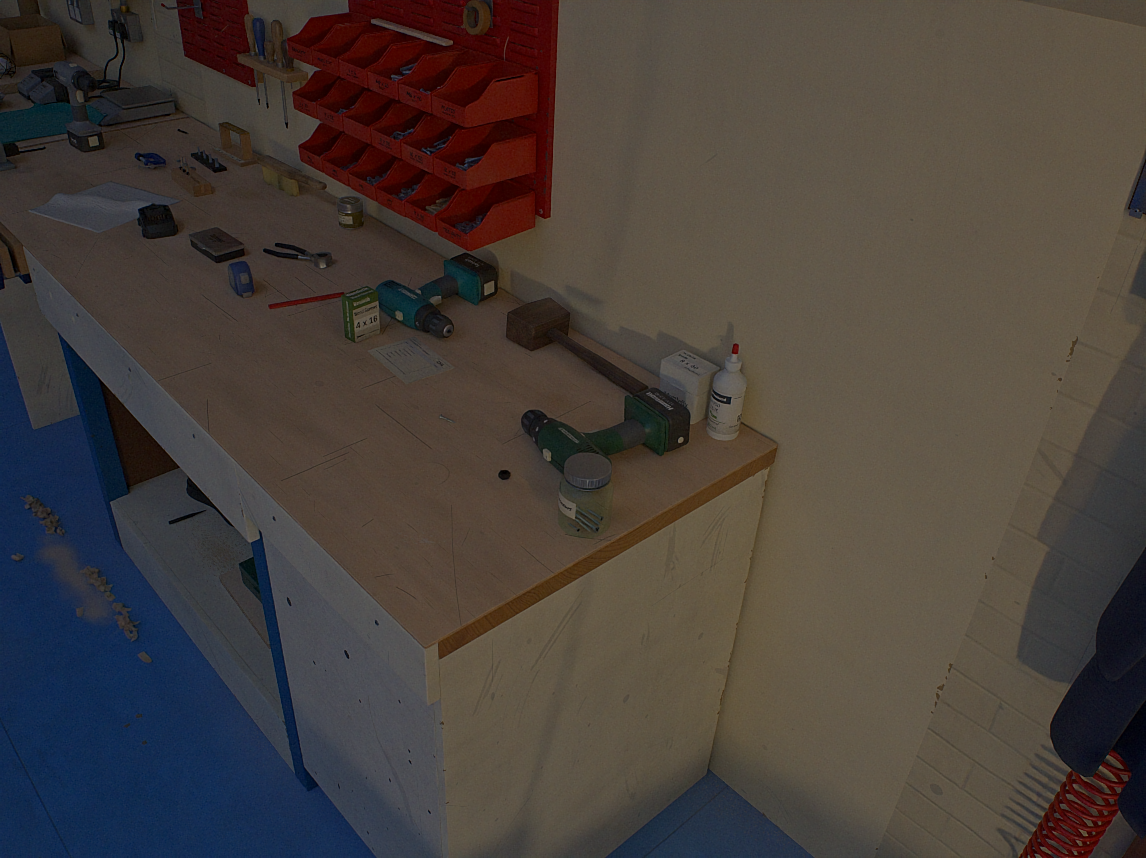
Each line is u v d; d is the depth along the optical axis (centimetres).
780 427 164.6
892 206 134.1
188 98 302.3
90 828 196.0
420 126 187.6
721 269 162.0
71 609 247.2
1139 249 111.6
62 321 214.5
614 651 159.2
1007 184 120.8
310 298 201.0
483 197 192.5
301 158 220.1
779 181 146.9
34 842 192.4
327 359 181.9
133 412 193.8
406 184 204.7
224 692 227.8
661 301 175.5
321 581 143.7
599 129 171.7
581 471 138.3
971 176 124.0
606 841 194.0
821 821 193.6
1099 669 116.6
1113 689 115.1
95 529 273.7
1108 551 127.8
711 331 168.8
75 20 345.2
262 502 151.5
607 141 171.2
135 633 241.2
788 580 176.3
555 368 183.2
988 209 123.9
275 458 155.2
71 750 211.5
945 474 143.1
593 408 172.2
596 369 180.6
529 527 144.1
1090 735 120.9
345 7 218.1
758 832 203.9
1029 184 118.7
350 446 159.0
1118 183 110.8
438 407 170.0
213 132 292.2
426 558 137.2
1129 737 124.5
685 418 158.8
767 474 168.4
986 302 128.7
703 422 170.2
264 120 268.0
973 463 138.9
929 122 125.6
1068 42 109.3
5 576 255.8
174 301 198.7
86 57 362.1
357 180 204.6
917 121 126.8
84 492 287.2
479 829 155.4
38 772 206.2
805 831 198.6
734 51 144.5
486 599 131.0
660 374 170.1
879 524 155.9
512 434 164.2
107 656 234.9
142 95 302.8
